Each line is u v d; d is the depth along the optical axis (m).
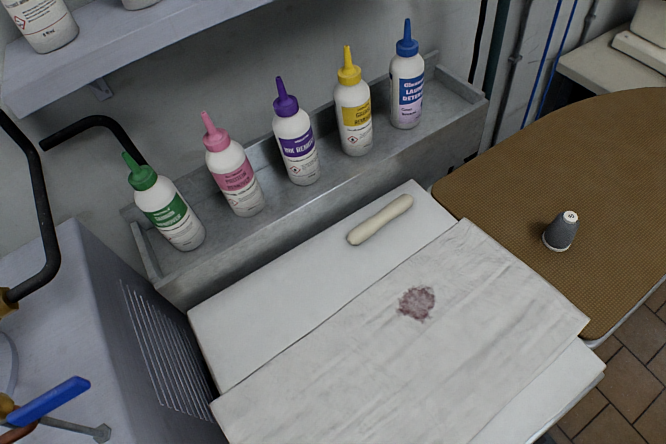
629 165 0.629
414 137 0.635
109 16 0.408
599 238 0.558
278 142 0.562
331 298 0.557
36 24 0.350
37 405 0.230
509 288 0.531
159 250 0.588
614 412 1.198
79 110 0.530
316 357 0.509
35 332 0.466
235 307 0.567
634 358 1.287
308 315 0.546
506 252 0.563
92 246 0.584
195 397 0.642
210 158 0.509
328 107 0.653
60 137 0.505
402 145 0.627
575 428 1.192
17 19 0.342
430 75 0.738
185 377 0.647
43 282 0.393
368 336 0.517
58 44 0.375
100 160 0.600
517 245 0.570
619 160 0.638
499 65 1.021
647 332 1.331
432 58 0.709
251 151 0.626
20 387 0.424
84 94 0.520
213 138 0.490
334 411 0.467
